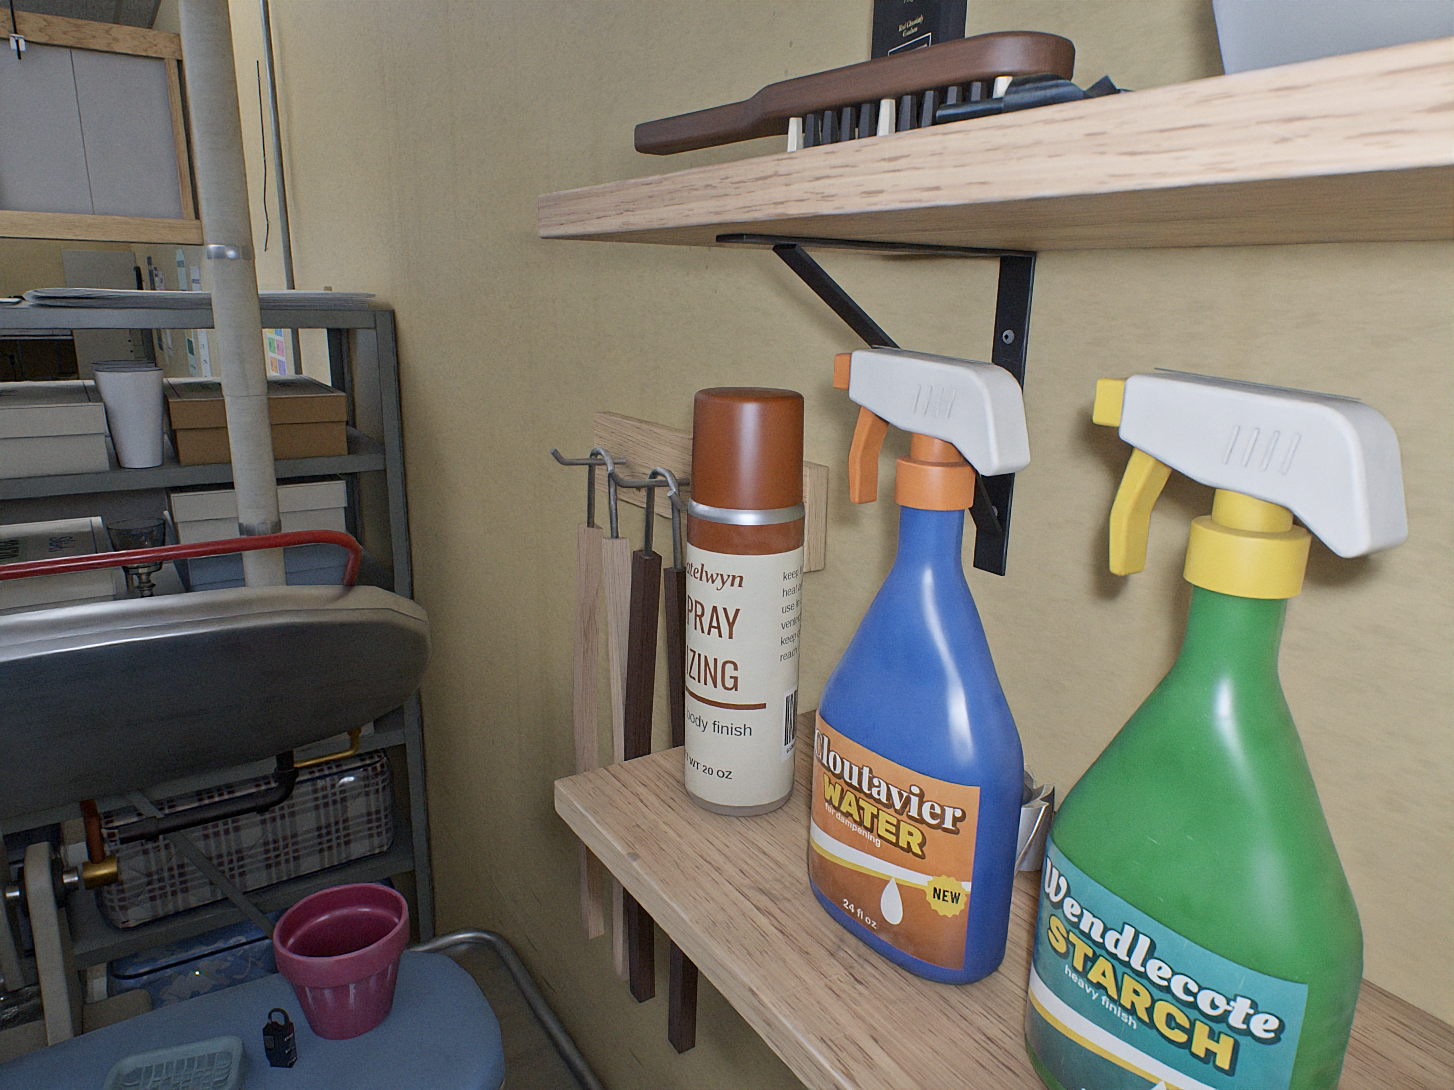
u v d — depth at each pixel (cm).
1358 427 26.2
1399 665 41.0
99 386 145.0
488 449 132.8
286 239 221.3
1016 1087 37.1
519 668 133.4
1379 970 43.2
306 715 116.5
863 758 42.7
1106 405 33.0
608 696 109.6
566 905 129.6
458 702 160.6
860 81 35.5
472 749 157.2
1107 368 50.9
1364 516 26.0
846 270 67.0
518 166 112.1
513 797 142.6
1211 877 29.9
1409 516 40.0
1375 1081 37.7
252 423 142.0
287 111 215.1
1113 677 53.0
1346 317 41.0
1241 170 20.4
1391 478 26.6
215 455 153.3
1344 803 43.6
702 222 38.0
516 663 134.2
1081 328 51.9
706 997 98.6
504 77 112.2
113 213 360.1
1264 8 25.2
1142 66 47.2
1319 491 26.8
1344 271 40.9
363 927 116.1
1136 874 31.8
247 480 143.6
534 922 141.8
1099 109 23.0
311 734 121.3
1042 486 55.4
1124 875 32.2
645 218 41.5
